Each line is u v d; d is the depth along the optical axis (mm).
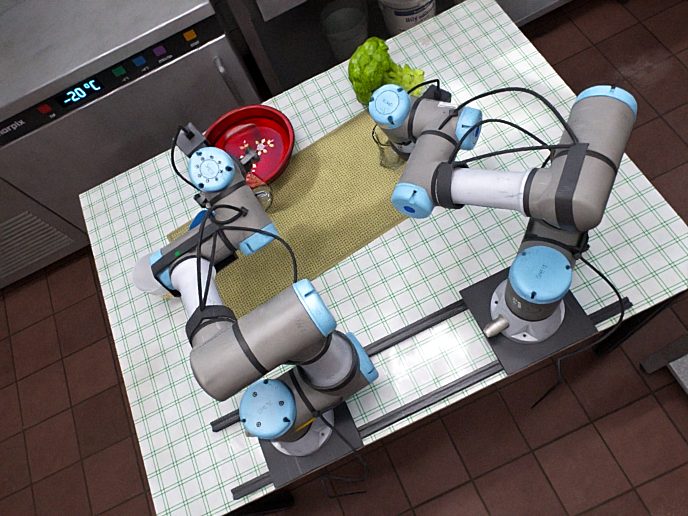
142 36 1311
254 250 767
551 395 1625
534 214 645
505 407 1639
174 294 786
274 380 820
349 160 1215
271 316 613
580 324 954
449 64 1262
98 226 1295
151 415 1084
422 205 727
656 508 1462
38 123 1415
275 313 613
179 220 1252
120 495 1781
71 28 1373
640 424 1547
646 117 1906
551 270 794
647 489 1483
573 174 601
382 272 1098
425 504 1583
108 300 1209
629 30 2057
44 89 1323
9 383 2031
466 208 1113
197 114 1612
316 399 813
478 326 1016
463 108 760
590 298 993
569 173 604
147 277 1149
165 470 1035
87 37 1346
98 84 1389
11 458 1912
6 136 1408
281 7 1483
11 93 1325
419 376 1004
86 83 1373
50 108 1389
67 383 1982
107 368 1969
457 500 1570
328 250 1140
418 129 784
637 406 1566
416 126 783
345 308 1085
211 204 764
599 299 989
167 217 1262
